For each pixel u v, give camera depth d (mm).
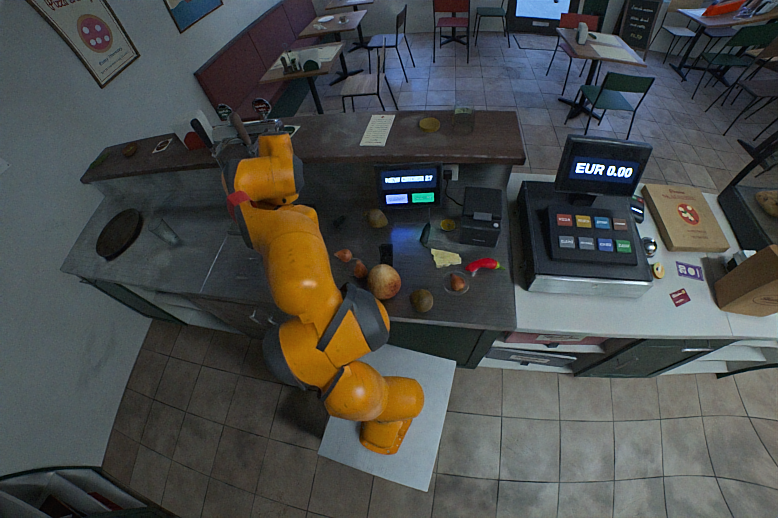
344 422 1004
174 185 1508
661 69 3231
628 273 826
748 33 2171
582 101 2709
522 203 1072
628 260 830
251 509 1428
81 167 1514
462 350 1326
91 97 1478
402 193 1101
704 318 790
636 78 1784
